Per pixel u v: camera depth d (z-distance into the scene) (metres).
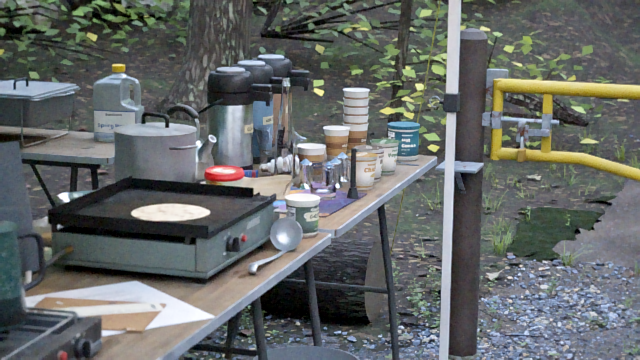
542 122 5.332
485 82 5.379
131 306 3.384
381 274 6.104
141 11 11.778
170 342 3.144
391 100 8.968
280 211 4.000
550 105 5.321
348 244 5.977
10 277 2.904
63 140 5.543
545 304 6.269
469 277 5.477
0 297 2.892
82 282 3.600
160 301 3.442
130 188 4.076
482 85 5.364
